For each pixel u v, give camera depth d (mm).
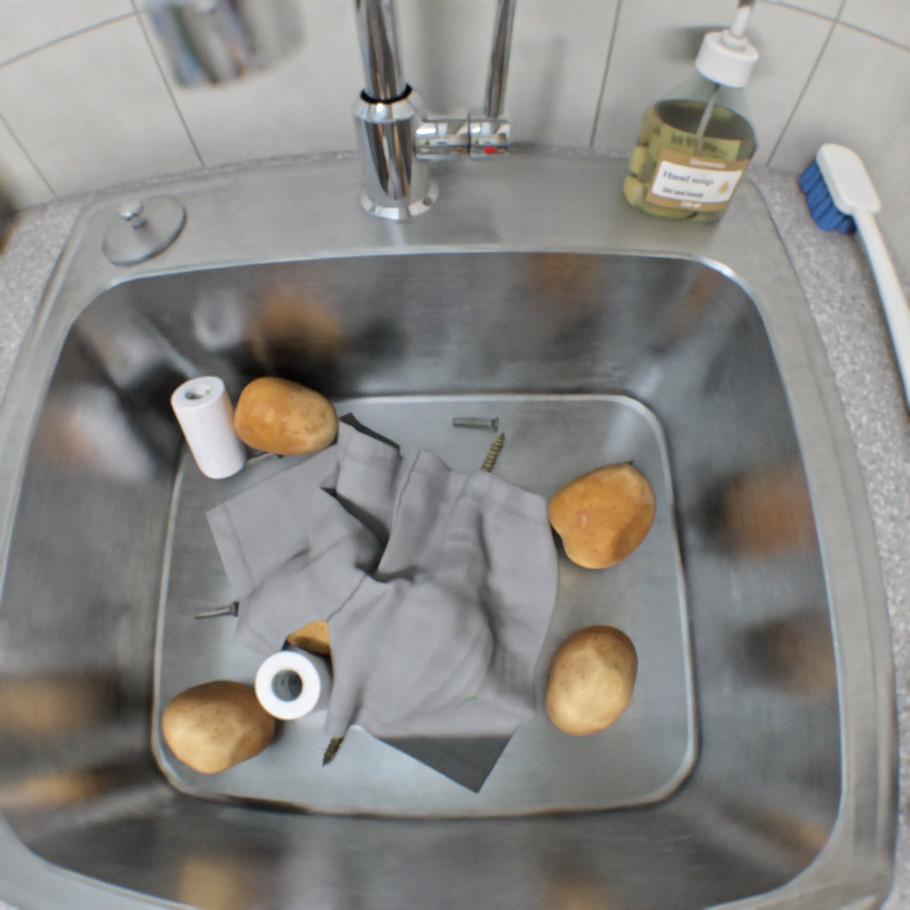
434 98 322
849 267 320
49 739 257
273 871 241
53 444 296
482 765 360
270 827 307
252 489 441
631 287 347
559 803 350
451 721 370
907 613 232
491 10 260
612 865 250
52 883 180
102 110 294
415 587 355
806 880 183
